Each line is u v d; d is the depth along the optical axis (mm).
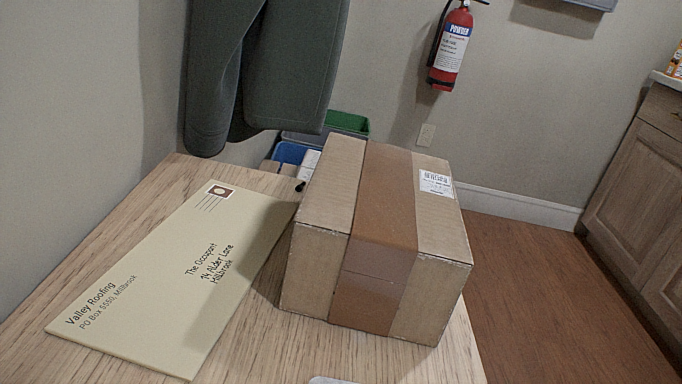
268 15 518
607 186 2152
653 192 1845
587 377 1468
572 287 1929
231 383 283
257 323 332
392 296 326
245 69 581
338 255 318
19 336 279
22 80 283
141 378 273
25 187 309
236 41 497
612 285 2012
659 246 1751
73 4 319
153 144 529
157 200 444
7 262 306
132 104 450
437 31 1894
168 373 277
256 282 371
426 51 2031
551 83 2069
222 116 564
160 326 306
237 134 661
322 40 536
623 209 2007
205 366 290
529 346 1544
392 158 443
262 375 293
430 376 322
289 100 558
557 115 2136
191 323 314
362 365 318
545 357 1512
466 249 325
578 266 2098
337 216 327
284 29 520
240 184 507
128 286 332
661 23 1925
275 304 353
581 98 2093
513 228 2300
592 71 2034
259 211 460
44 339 281
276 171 1318
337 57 554
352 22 1990
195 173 507
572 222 2382
